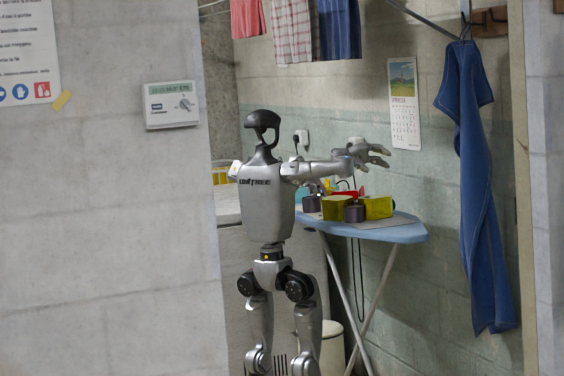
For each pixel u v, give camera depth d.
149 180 2.189
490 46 3.166
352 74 4.267
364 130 4.218
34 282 2.124
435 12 3.495
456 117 3.129
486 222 3.183
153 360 2.229
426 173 3.697
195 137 2.214
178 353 2.248
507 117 3.119
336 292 4.761
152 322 2.220
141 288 2.205
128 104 2.157
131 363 2.213
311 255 4.464
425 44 3.591
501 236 3.242
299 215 3.895
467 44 3.084
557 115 2.531
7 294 2.107
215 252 2.256
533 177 2.594
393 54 3.853
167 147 2.195
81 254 2.152
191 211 2.228
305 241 4.448
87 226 2.151
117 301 2.189
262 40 5.413
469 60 3.086
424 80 3.630
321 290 4.497
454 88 3.122
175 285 2.231
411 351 4.016
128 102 2.156
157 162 2.191
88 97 2.125
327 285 4.512
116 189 2.167
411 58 3.697
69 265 2.146
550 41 2.497
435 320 3.773
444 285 3.663
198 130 2.215
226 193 4.939
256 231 3.613
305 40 3.301
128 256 2.188
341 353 4.324
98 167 2.149
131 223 2.183
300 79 4.910
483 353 3.443
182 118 2.168
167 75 2.180
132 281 2.197
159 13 2.159
